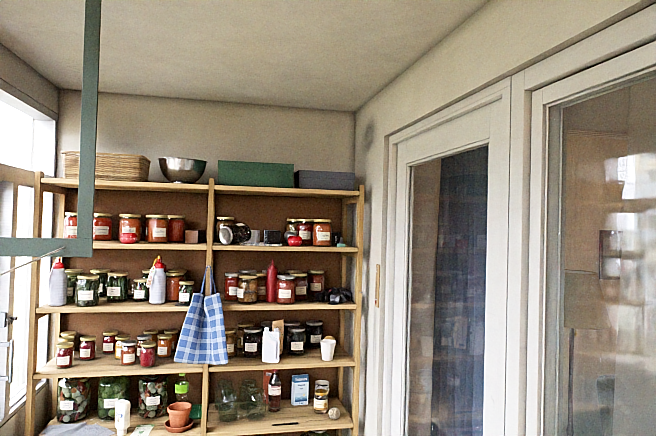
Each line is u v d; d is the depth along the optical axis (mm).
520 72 1215
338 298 2303
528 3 1148
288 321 2563
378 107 2280
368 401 2293
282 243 2545
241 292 2225
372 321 2270
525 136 1198
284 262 2596
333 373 2646
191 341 2069
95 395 2379
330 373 2643
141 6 1415
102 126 2406
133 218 2430
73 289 2154
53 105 2290
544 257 1148
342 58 1817
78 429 2132
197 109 2509
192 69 1999
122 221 2201
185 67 1975
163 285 2188
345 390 2663
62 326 2346
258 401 2540
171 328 2462
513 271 1218
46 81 2194
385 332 2158
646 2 837
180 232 2345
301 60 1852
